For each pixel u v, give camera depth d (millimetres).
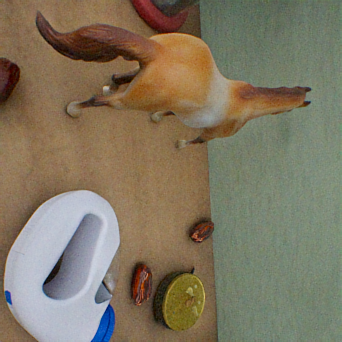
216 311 470
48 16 248
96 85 285
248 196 391
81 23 269
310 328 368
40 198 256
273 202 368
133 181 327
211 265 449
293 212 353
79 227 263
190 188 398
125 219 324
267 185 369
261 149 365
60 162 266
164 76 195
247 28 347
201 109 228
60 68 259
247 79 359
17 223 244
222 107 239
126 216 324
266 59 338
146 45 185
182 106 215
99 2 280
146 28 322
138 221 337
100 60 208
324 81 302
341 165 307
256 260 403
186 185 392
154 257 361
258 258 400
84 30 188
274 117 346
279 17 320
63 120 265
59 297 225
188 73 198
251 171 381
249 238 403
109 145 301
